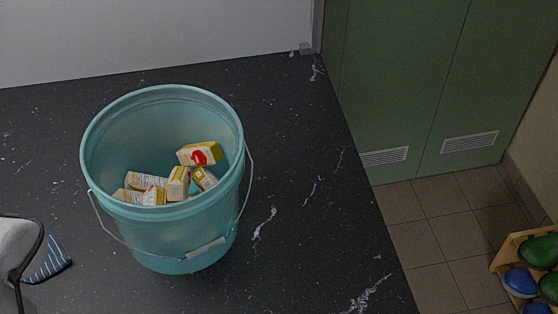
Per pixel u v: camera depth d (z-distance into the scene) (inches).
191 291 45.44
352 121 78.68
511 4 68.38
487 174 94.26
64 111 58.61
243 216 50.12
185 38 60.65
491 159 93.89
